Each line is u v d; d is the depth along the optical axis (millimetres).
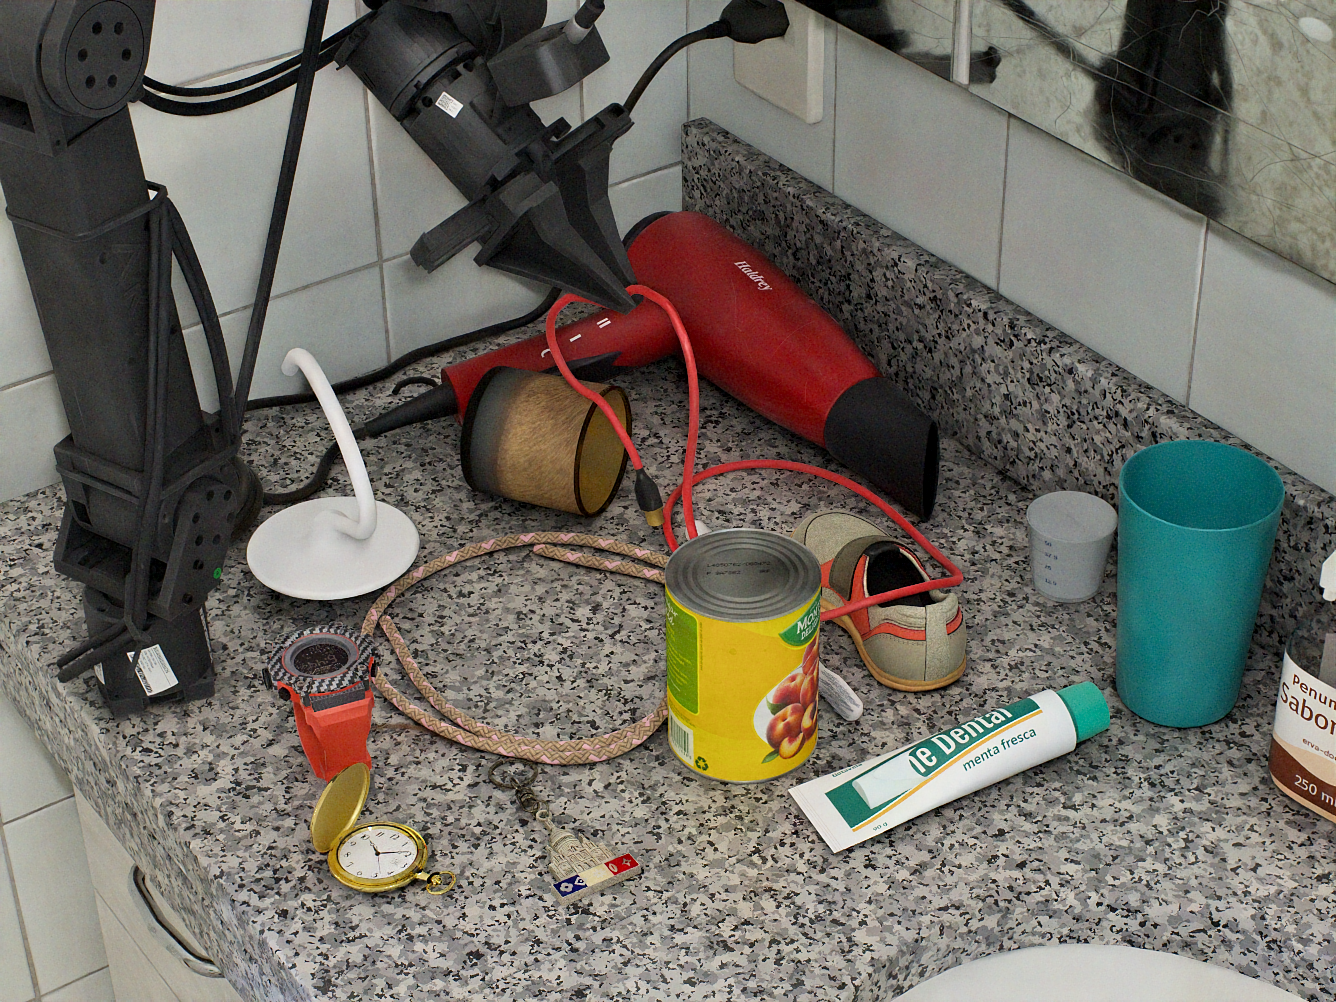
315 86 1488
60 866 1649
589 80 1605
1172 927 1182
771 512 1446
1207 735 1276
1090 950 1205
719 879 1195
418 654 1341
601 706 1303
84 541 1302
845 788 1238
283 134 1490
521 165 1337
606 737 1272
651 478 1477
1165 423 1337
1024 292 1435
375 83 1332
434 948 1159
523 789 1245
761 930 1166
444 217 1588
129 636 1265
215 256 1501
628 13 1599
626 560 1409
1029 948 1203
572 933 1166
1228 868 1195
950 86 1428
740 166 1596
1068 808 1232
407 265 1589
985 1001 1210
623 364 1523
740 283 1506
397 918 1176
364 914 1178
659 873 1199
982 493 1459
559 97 1598
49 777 1609
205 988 1483
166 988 1561
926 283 1473
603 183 1345
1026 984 1212
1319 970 1151
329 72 1489
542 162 1324
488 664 1333
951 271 1471
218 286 1513
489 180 1324
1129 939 1193
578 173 1334
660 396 1551
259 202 1502
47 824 1626
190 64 1432
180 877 1252
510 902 1184
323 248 1545
